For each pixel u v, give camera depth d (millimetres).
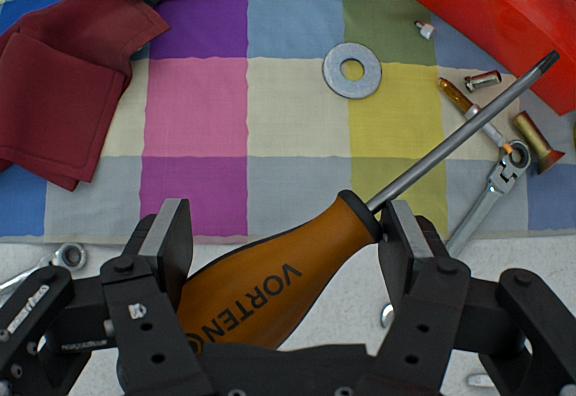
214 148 345
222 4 355
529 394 91
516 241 359
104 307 109
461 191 358
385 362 78
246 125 348
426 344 82
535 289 103
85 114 335
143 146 340
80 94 334
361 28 363
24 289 102
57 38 328
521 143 356
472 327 110
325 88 356
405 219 138
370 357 88
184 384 70
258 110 350
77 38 336
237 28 354
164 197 339
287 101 353
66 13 323
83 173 329
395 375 75
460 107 356
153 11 324
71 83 330
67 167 329
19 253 327
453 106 363
